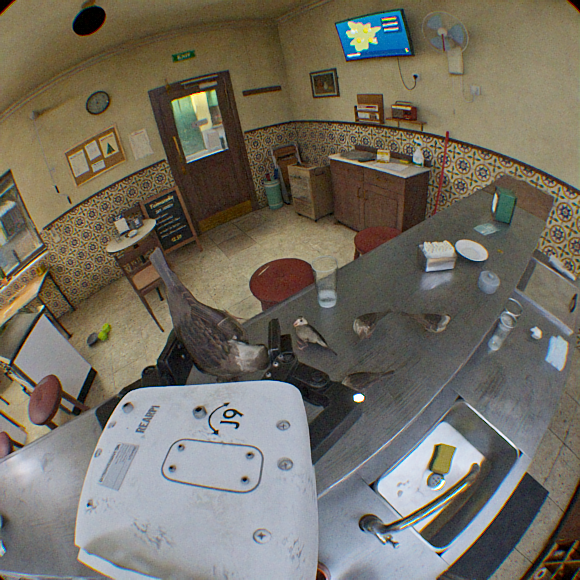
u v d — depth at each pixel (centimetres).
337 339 59.3
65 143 179.6
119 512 5.0
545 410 45.0
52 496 30.0
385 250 81.6
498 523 67.9
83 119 178.1
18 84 73.7
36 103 122.9
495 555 52.2
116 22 90.7
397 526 24.0
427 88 153.1
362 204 256.0
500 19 52.4
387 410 44.7
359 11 135.9
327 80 234.8
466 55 101.8
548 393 48.1
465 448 58.8
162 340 214.8
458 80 124.5
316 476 37.8
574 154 76.4
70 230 237.5
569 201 98.5
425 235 85.2
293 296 71.8
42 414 82.0
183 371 17.3
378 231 150.2
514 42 59.9
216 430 8.9
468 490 48.4
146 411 10.0
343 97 236.1
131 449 7.8
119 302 269.4
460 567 56.6
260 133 317.9
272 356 15.1
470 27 78.4
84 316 262.5
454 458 57.7
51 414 84.7
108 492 5.7
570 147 76.6
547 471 75.1
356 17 144.3
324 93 252.5
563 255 120.6
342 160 242.4
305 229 316.0
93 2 44.1
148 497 5.8
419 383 47.3
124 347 214.3
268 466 7.4
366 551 35.1
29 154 152.9
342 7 143.1
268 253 288.3
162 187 287.3
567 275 77.7
